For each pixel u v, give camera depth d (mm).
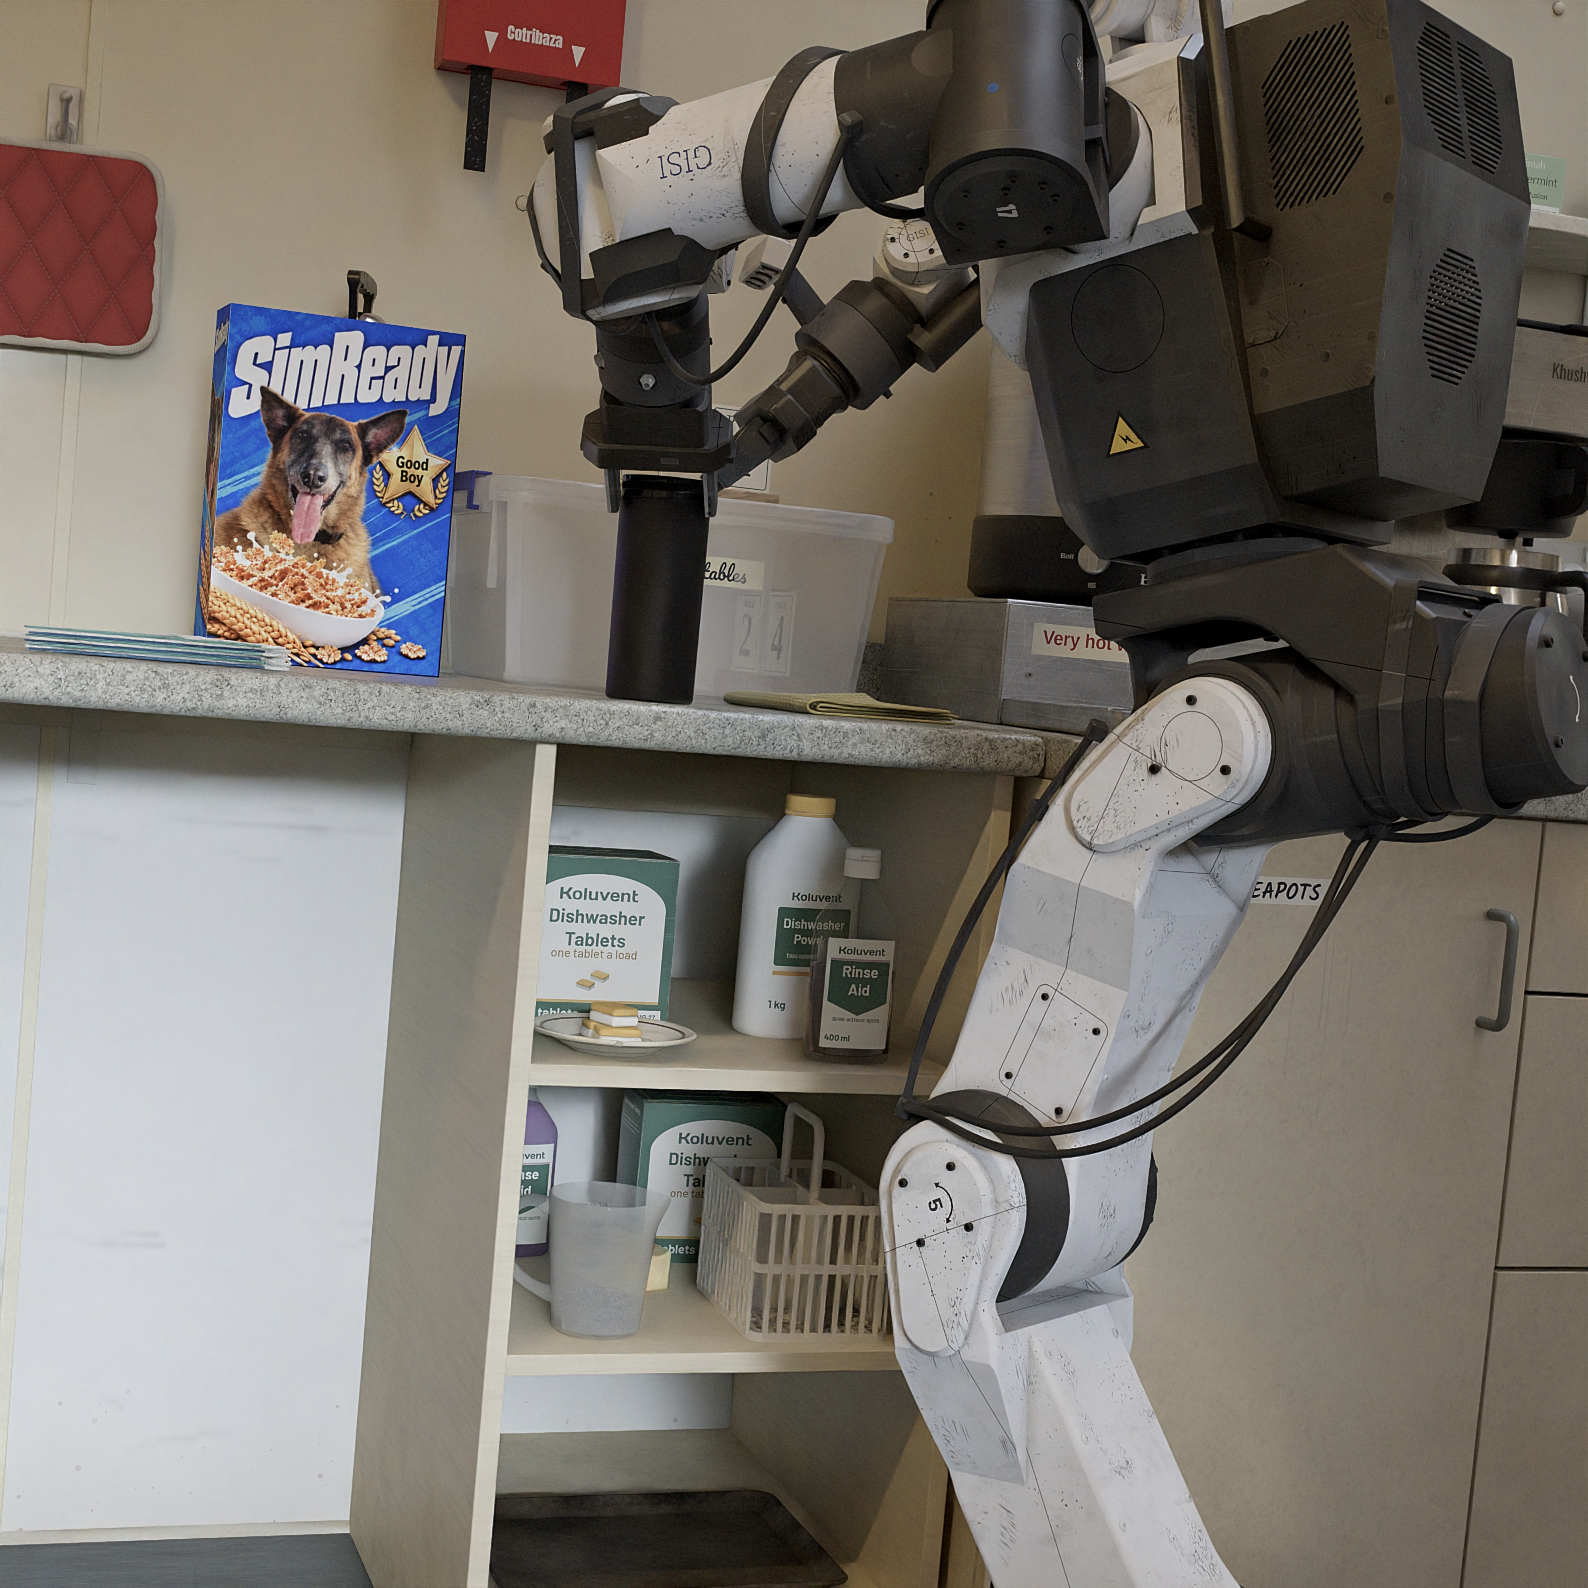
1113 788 1553
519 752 2055
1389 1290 2255
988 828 2146
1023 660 2357
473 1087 2140
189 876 2457
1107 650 2384
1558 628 1463
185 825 2452
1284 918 2183
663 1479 2514
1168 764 1528
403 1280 2376
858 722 2066
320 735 2465
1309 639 1497
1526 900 2265
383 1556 2384
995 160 1378
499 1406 2042
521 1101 2025
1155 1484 1648
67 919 2423
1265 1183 2201
